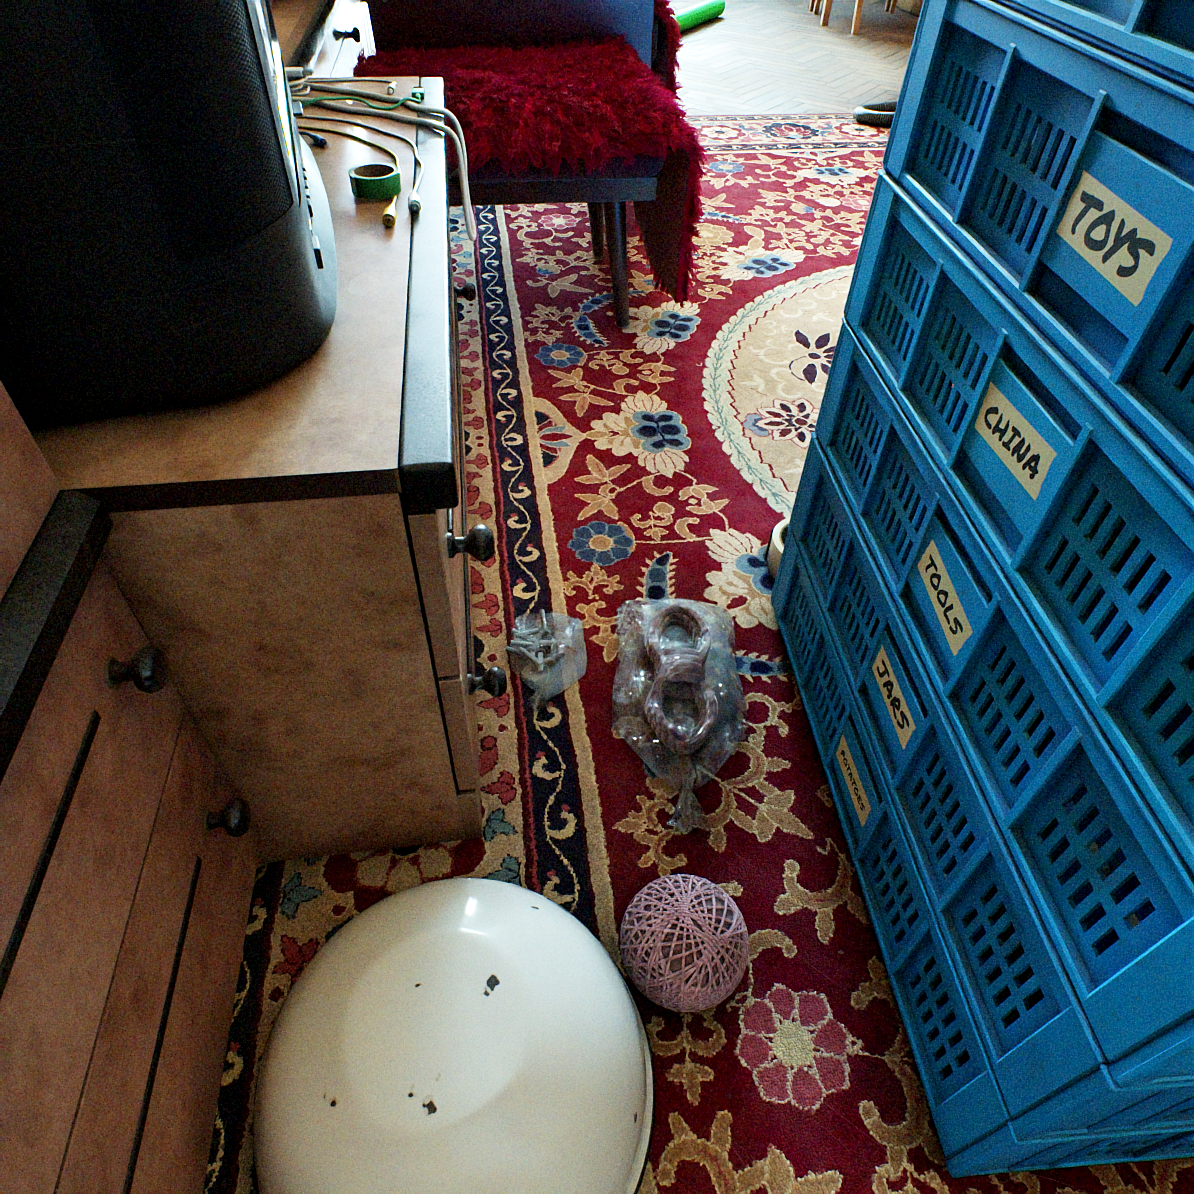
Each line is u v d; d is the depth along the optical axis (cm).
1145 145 38.1
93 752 45.2
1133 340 38.4
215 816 60.3
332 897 74.3
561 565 106.6
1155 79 36.3
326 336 56.2
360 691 60.6
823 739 85.3
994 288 49.7
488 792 82.4
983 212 52.0
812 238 187.1
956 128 54.8
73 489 44.7
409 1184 48.4
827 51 326.7
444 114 96.2
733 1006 68.4
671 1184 59.5
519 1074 51.4
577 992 57.0
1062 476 43.8
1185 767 36.9
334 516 48.6
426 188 79.1
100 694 46.5
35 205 39.7
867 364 69.5
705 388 139.0
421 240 70.1
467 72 132.2
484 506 115.0
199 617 52.9
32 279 41.9
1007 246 49.4
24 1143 36.4
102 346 45.2
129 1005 46.8
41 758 40.2
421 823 75.4
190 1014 54.9
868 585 72.1
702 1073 64.7
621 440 127.4
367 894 74.6
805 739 87.8
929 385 60.0
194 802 58.6
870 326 69.7
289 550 50.0
